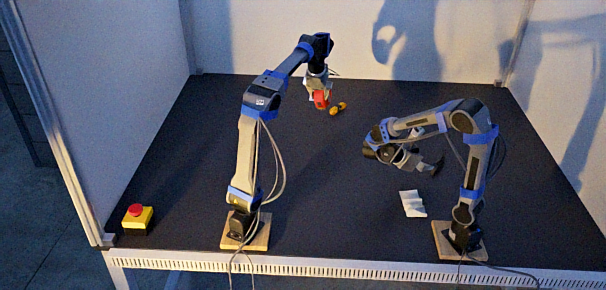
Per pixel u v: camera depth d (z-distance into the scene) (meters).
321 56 1.374
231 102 1.905
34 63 0.923
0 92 3.516
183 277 2.139
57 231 2.358
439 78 2.085
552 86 1.661
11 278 2.115
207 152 1.617
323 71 1.415
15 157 2.857
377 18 1.929
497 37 1.955
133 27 1.461
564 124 1.568
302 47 1.264
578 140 1.479
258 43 2.022
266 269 1.240
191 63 2.070
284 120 1.800
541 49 1.757
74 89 1.129
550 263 1.239
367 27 1.954
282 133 1.725
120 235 1.290
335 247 1.270
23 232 2.348
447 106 1.112
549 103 1.678
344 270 1.223
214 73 2.118
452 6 1.883
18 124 2.591
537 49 1.790
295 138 1.700
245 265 1.229
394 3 1.887
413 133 1.324
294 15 1.937
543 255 1.261
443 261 1.237
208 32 2.001
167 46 1.784
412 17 1.919
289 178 1.510
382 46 2.004
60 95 1.070
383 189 1.474
